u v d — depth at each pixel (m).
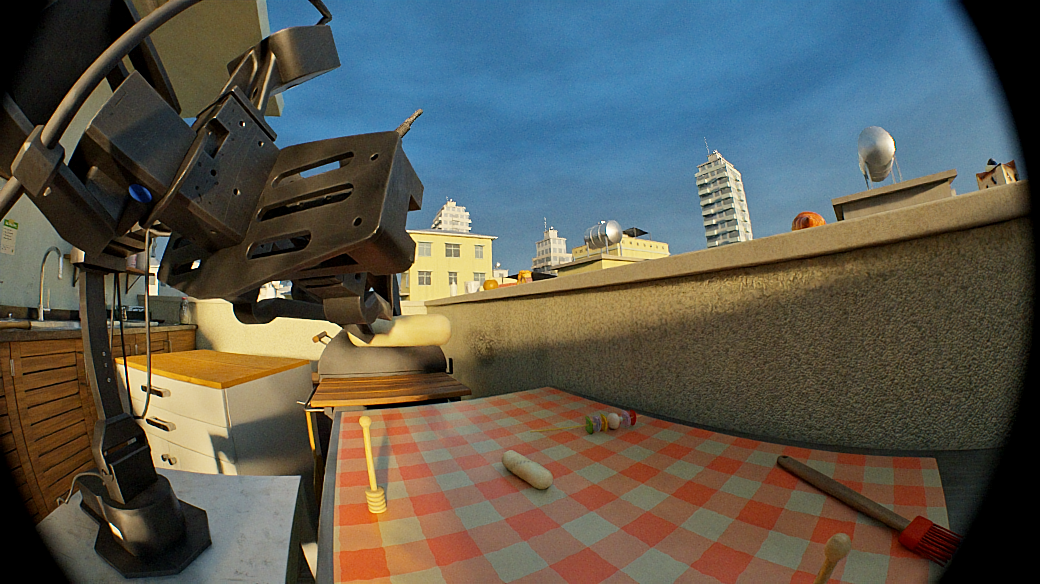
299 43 0.091
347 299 0.113
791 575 0.084
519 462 0.330
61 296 0.468
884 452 0.137
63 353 0.303
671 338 0.528
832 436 0.233
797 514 0.141
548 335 0.898
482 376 1.336
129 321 0.886
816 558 0.084
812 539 0.104
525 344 1.014
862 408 0.202
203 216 0.067
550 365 0.882
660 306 0.556
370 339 0.210
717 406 0.423
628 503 0.248
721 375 0.425
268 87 0.088
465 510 0.259
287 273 0.077
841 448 0.196
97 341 0.159
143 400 0.570
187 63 1.003
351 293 0.109
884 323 0.192
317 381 1.595
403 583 0.149
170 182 0.053
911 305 0.156
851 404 0.219
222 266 0.082
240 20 0.923
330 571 0.145
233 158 0.077
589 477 0.314
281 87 0.104
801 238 0.301
